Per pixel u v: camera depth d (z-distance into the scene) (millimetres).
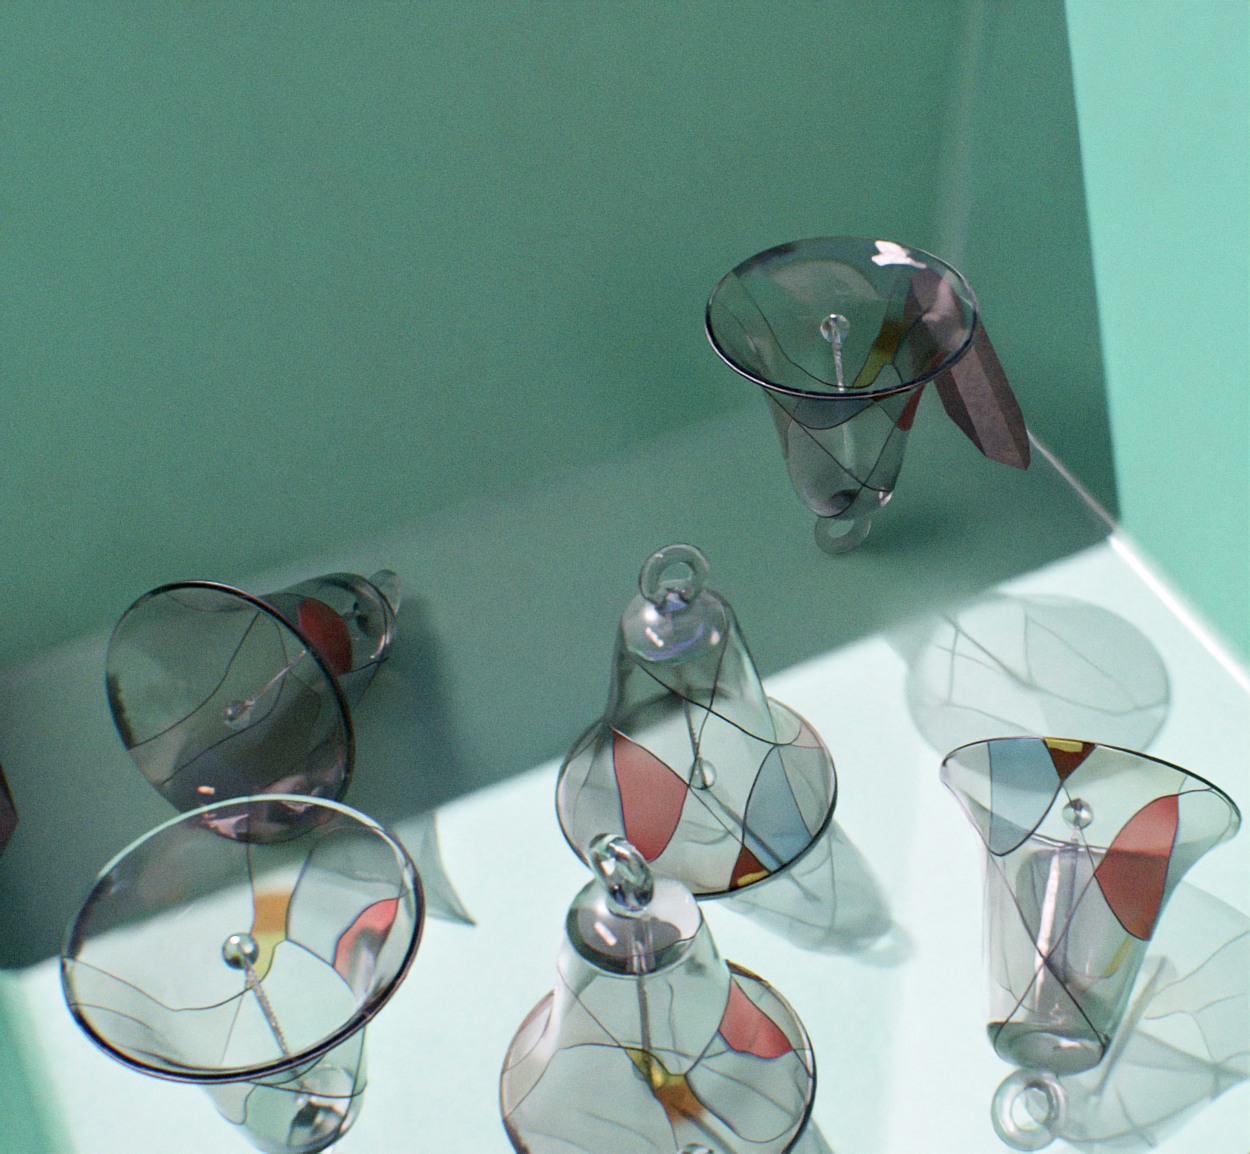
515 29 807
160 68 752
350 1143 649
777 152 873
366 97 789
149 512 799
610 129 837
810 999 689
